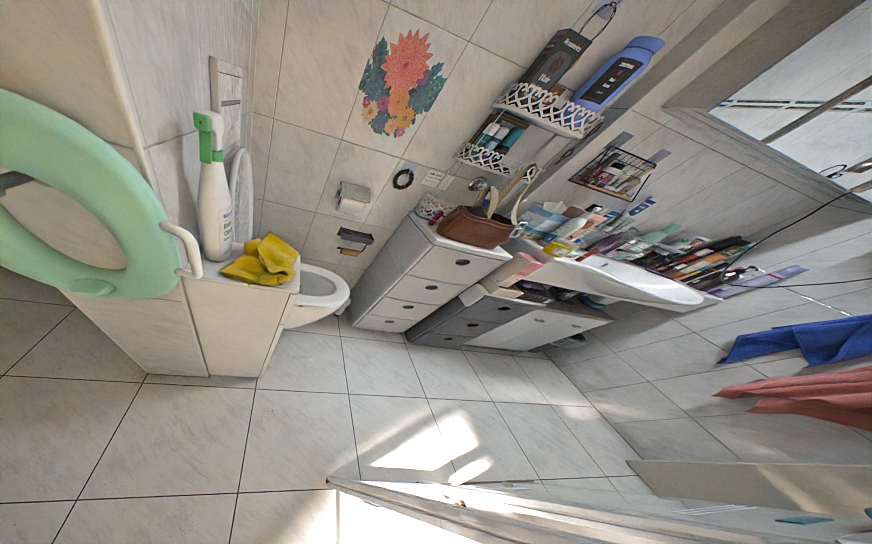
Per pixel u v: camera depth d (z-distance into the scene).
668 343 1.299
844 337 0.889
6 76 0.200
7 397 0.794
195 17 0.304
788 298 1.025
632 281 1.213
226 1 0.389
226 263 0.489
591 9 0.595
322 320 1.465
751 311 1.097
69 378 0.882
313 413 1.021
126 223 0.280
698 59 0.625
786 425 0.980
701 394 1.175
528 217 0.975
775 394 0.958
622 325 1.475
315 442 0.938
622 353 1.452
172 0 0.251
